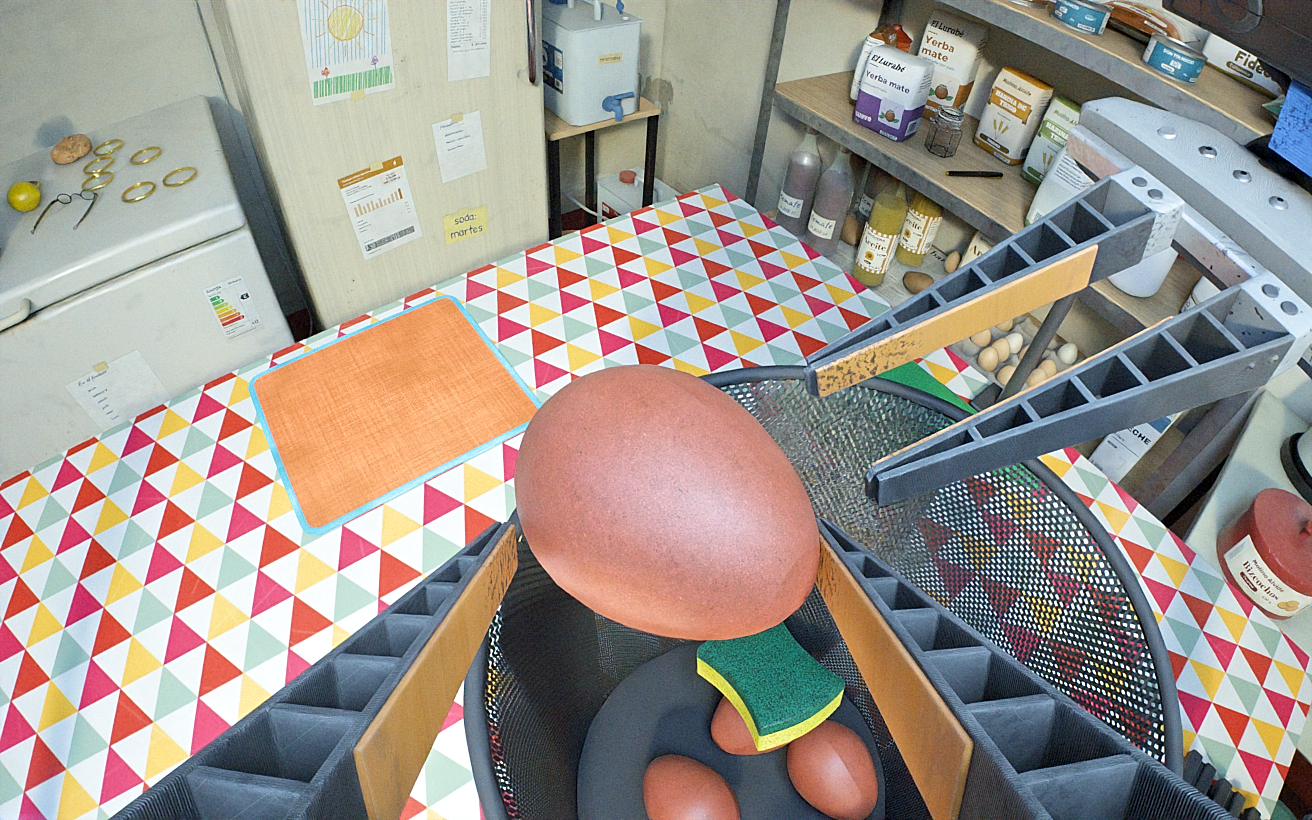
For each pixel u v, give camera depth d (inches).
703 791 15.35
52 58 41.18
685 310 32.64
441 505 24.01
